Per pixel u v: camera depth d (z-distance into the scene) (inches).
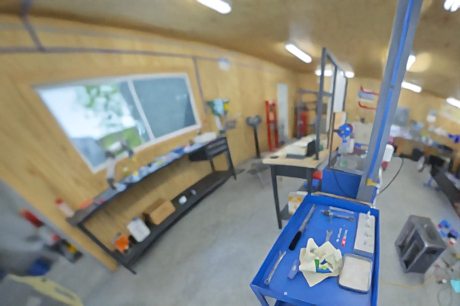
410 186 130.60
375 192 47.93
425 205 110.51
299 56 87.50
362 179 36.81
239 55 69.91
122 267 53.47
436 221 97.88
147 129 48.27
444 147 168.69
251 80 96.26
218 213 83.47
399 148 193.95
